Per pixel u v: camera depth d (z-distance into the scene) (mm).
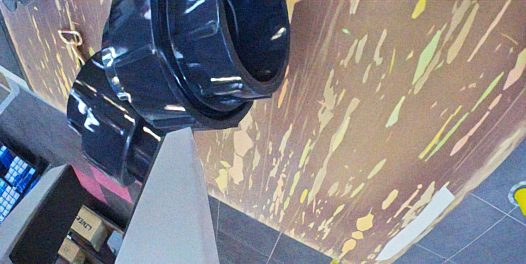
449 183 253
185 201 55
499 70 173
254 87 160
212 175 409
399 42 196
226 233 2577
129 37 152
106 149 243
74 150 2892
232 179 396
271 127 304
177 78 159
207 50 146
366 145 268
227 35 141
